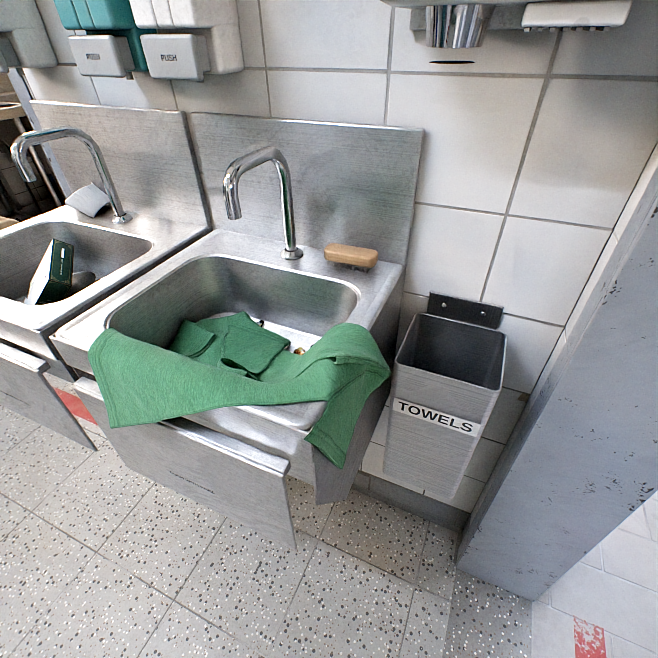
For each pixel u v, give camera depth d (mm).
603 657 910
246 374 498
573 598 1004
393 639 943
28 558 1099
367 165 585
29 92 800
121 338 507
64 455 1364
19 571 1073
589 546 764
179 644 941
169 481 631
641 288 442
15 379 645
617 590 1017
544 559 858
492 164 527
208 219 799
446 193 575
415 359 793
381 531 1144
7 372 640
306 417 407
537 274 592
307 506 1207
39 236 844
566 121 466
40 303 700
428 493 1097
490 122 498
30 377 603
